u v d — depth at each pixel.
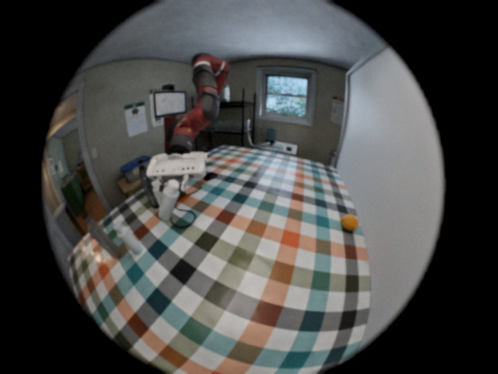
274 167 0.948
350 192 0.632
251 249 0.388
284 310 0.208
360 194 0.500
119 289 0.161
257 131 2.037
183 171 0.332
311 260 0.334
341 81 0.994
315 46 0.630
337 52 0.547
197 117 0.365
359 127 0.543
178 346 0.084
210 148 2.356
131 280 0.214
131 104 0.886
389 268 0.126
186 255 0.351
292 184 0.742
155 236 0.393
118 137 0.898
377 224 0.292
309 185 0.737
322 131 1.558
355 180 0.587
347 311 0.138
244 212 0.540
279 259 0.352
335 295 0.206
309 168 0.966
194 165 0.343
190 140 0.391
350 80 0.527
